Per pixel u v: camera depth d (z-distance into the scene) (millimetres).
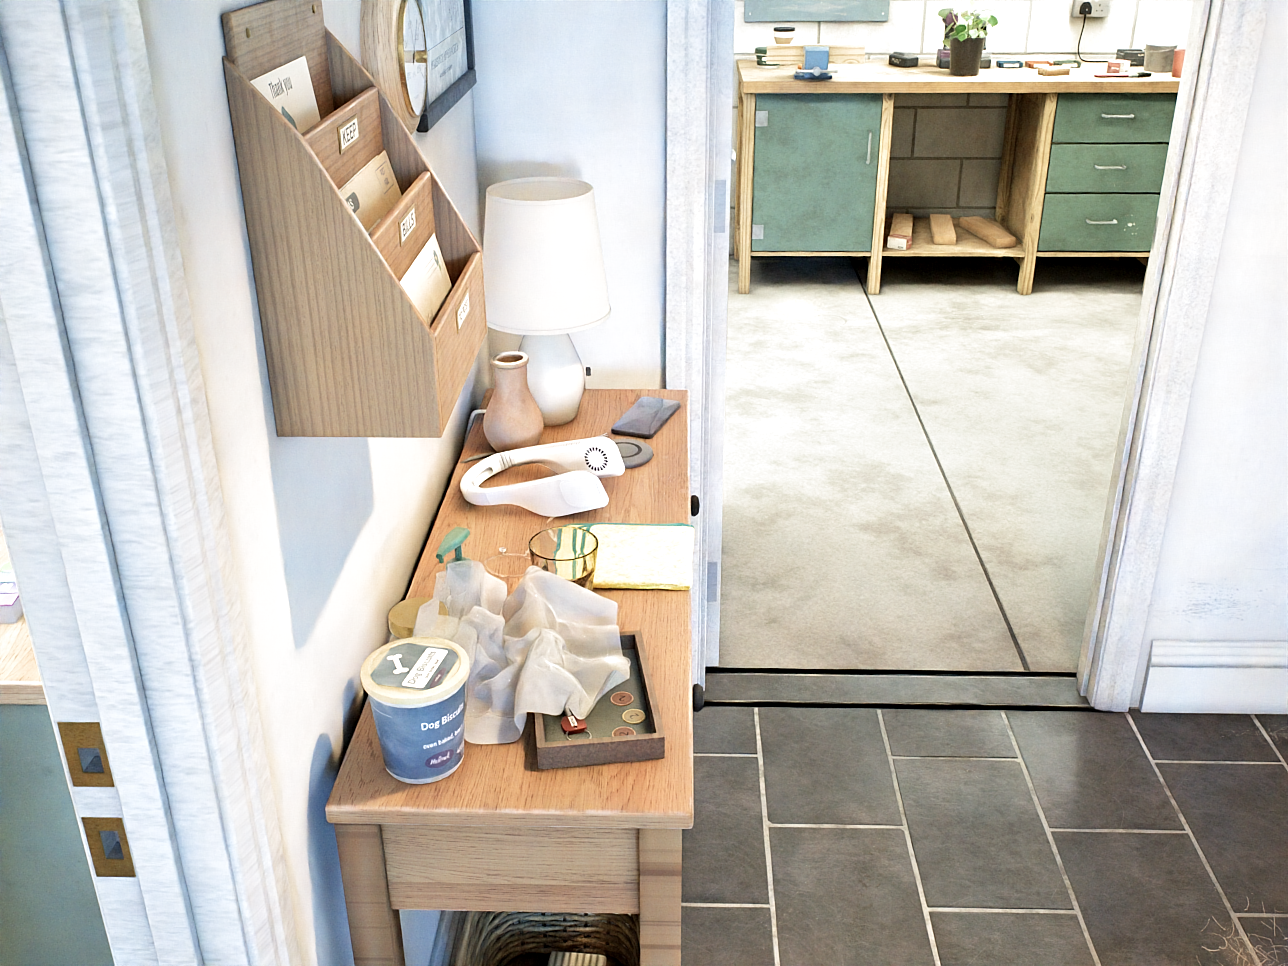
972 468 3745
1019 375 4433
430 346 1082
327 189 1025
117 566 889
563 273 1890
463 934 1672
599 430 2028
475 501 1761
